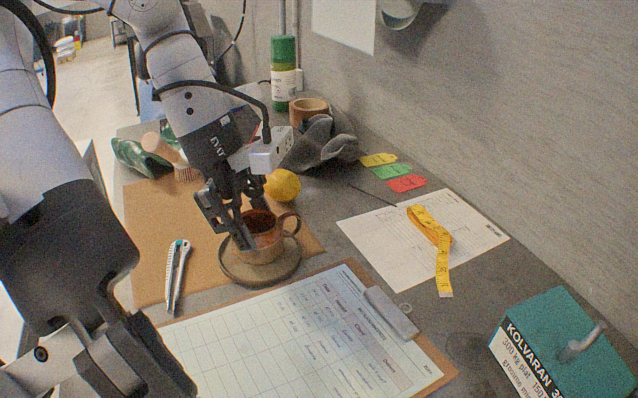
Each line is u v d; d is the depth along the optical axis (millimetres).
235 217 448
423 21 636
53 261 122
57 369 127
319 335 413
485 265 509
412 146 778
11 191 119
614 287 386
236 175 454
